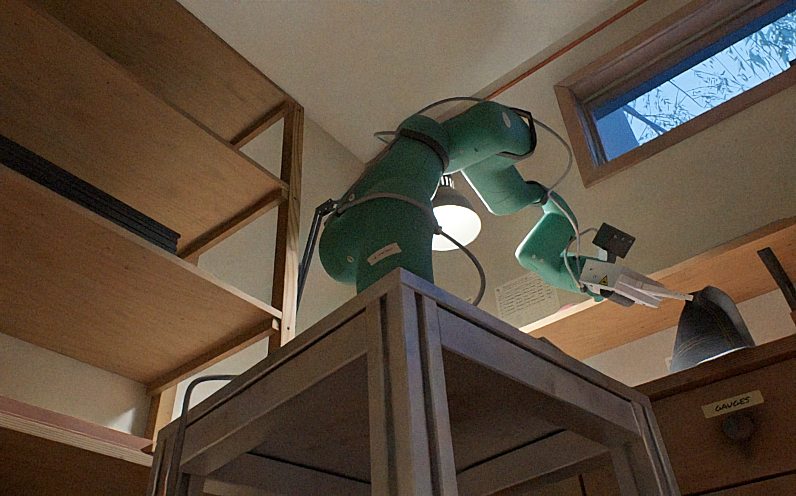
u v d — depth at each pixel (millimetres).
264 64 2359
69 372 1345
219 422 613
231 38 2272
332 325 535
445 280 2154
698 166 1763
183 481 659
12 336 1273
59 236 1058
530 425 711
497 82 2455
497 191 1212
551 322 1559
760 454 788
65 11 1456
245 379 605
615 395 663
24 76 1225
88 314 1232
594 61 2163
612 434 641
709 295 1089
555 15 2275
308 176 2370
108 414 1372
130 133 1340
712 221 1666
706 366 855
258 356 1782
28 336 1277
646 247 1747
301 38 2285
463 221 1708
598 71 2145
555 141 2130
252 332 1294
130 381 1444
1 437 827
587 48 2235
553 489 923
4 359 1257
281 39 2284
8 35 1160
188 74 1595
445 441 438
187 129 1339
